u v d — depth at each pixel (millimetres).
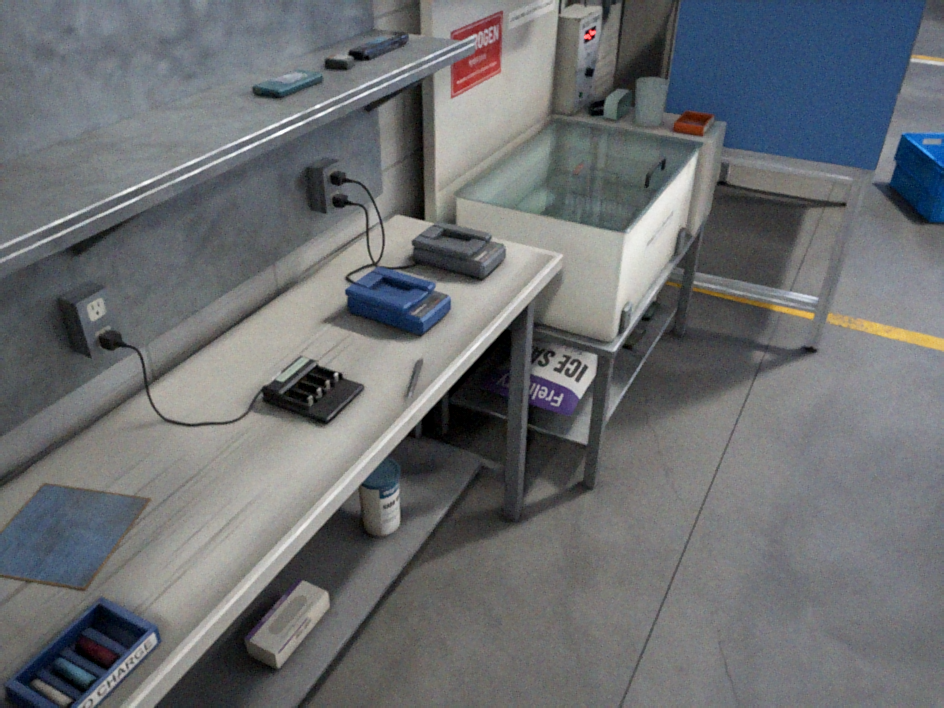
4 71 1216
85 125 1362
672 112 3069
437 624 2210
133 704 1032
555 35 2817
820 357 3294
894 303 3657
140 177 1206
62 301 1399
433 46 1868
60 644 1076
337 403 1522
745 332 3446
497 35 2429
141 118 1430
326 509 1335
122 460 1410
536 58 2727
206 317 1781
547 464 2748
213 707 1786
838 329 3471
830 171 2942
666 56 4540
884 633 2196
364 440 1459
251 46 1654
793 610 2257
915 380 3166
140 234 1529
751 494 2636
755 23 2794
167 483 1364
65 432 1523
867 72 2719
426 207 2394
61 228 1051
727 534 2490
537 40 2695
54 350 1428
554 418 2730
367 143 2117
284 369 1571
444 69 2206
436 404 2801
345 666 2100
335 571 2104
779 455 2795
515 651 2141
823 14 2691
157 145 1319
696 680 2074
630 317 2430
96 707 1024
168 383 1598
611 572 2364
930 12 8852
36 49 1251
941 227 4322
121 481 1367
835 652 2146
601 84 3687
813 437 2876
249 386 1591
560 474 2708
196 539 1261
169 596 1170
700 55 2924
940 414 2990
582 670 2095
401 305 1723
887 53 2667
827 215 4438
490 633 2187
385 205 2316
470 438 2858
